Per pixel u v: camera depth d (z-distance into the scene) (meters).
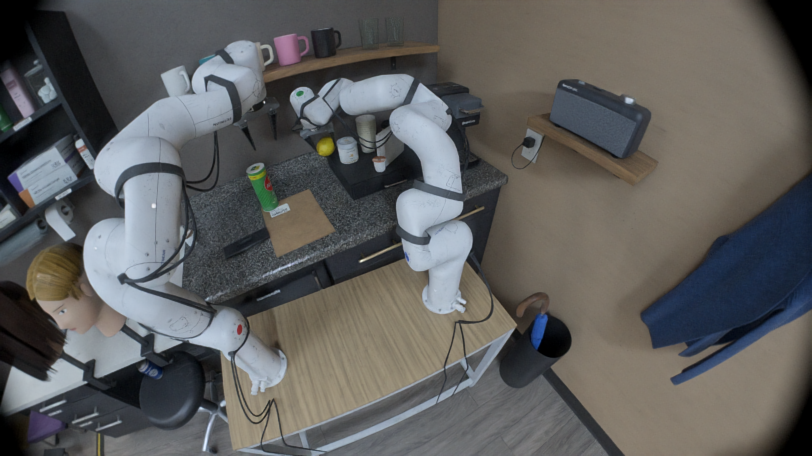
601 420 0.998
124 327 0.590
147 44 0.570
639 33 0.436
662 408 0.681
